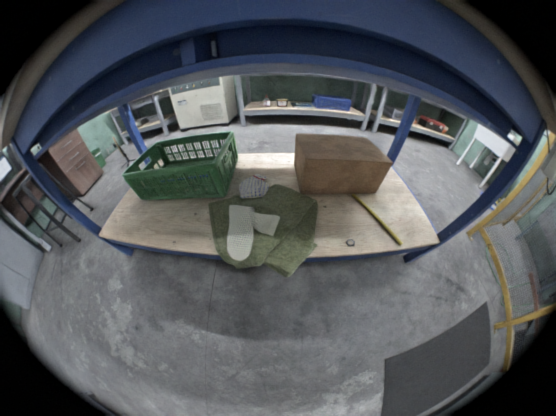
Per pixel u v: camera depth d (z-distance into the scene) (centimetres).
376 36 6.3
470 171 129.4
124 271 54.7
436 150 159.9
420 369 18.8
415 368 20.4
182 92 137.1
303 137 56.9
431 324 35.1
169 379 20.8
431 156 142.2
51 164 54.7
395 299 48.3
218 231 46.3
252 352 36.8
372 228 47.5
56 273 37.8
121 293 46.1
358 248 42.8
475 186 105.2
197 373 26.6
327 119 202.2
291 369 31.4
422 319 38.4
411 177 107.6
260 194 55.2
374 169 49.0
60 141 53.8
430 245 44.8
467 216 30.4
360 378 24.5
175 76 10.8
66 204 27.8
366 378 23.9
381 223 47.9
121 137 177.4
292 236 43.5
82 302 34.0
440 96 10.4
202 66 10.5
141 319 39.7
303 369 31.2
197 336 39.5
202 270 60.5
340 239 45.2
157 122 161.0
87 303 35.0
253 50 11.7
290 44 11.0
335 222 49.6
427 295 46.1
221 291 54.5
